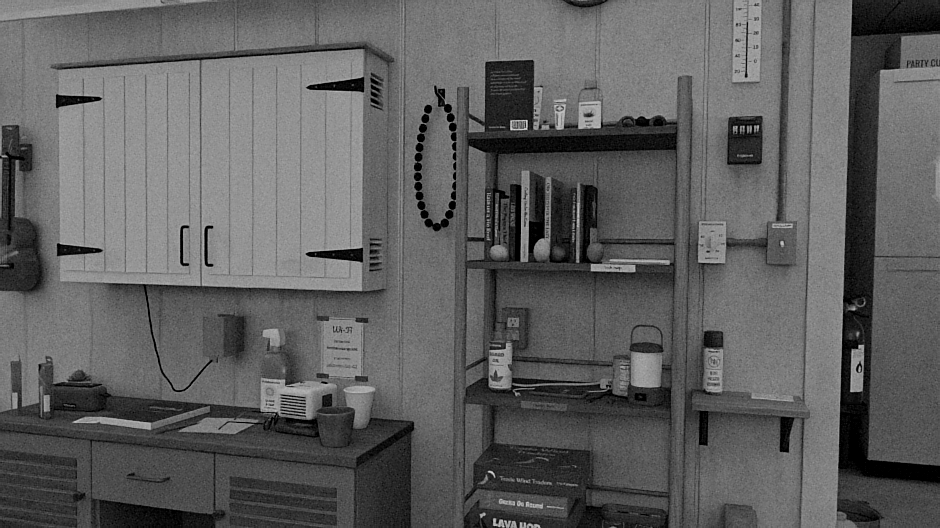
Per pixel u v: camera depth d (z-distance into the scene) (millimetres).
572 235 2001
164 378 2659
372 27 2389
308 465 2030
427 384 2373
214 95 2340
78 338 2762
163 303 2650
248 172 2314
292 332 2506
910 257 3810
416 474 2393
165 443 2147
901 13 3955
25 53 2792
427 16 2335
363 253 2227
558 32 2219
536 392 2022
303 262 2269
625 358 2011
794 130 2043
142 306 2676
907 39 3911
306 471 2033
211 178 2352
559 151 2203
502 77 2012
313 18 2448
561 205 2168
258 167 2303
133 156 2434
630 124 1933
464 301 1990
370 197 2266
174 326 2640
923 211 3792
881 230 3842
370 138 2257
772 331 2075
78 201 2503
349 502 1998
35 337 2820
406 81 2362
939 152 3764
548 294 2252
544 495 1991
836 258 2010
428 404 2374
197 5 2572
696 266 2127
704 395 2046
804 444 2047
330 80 2224
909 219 3811
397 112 2374
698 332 2131
